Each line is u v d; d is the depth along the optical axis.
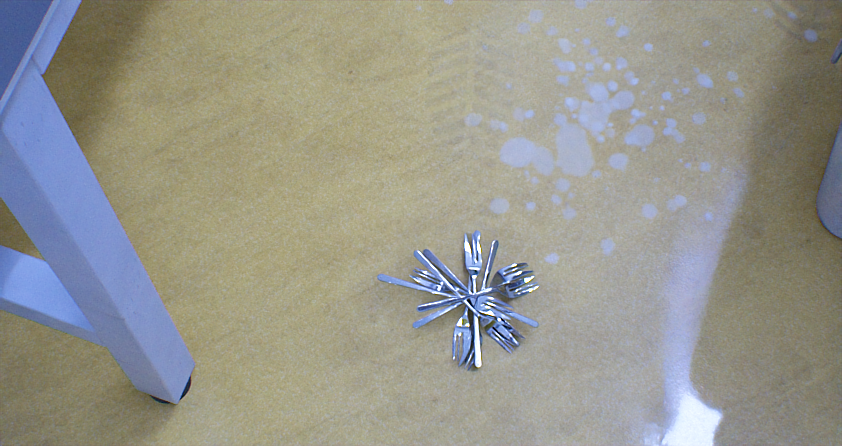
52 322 1.445
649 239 1.690
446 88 1.761
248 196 1.712
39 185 1.044
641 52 1.778
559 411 1.618
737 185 1.714
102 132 1.742
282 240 1.692
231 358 1.641
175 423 1.615
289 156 1.730
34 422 1.616
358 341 1.648
